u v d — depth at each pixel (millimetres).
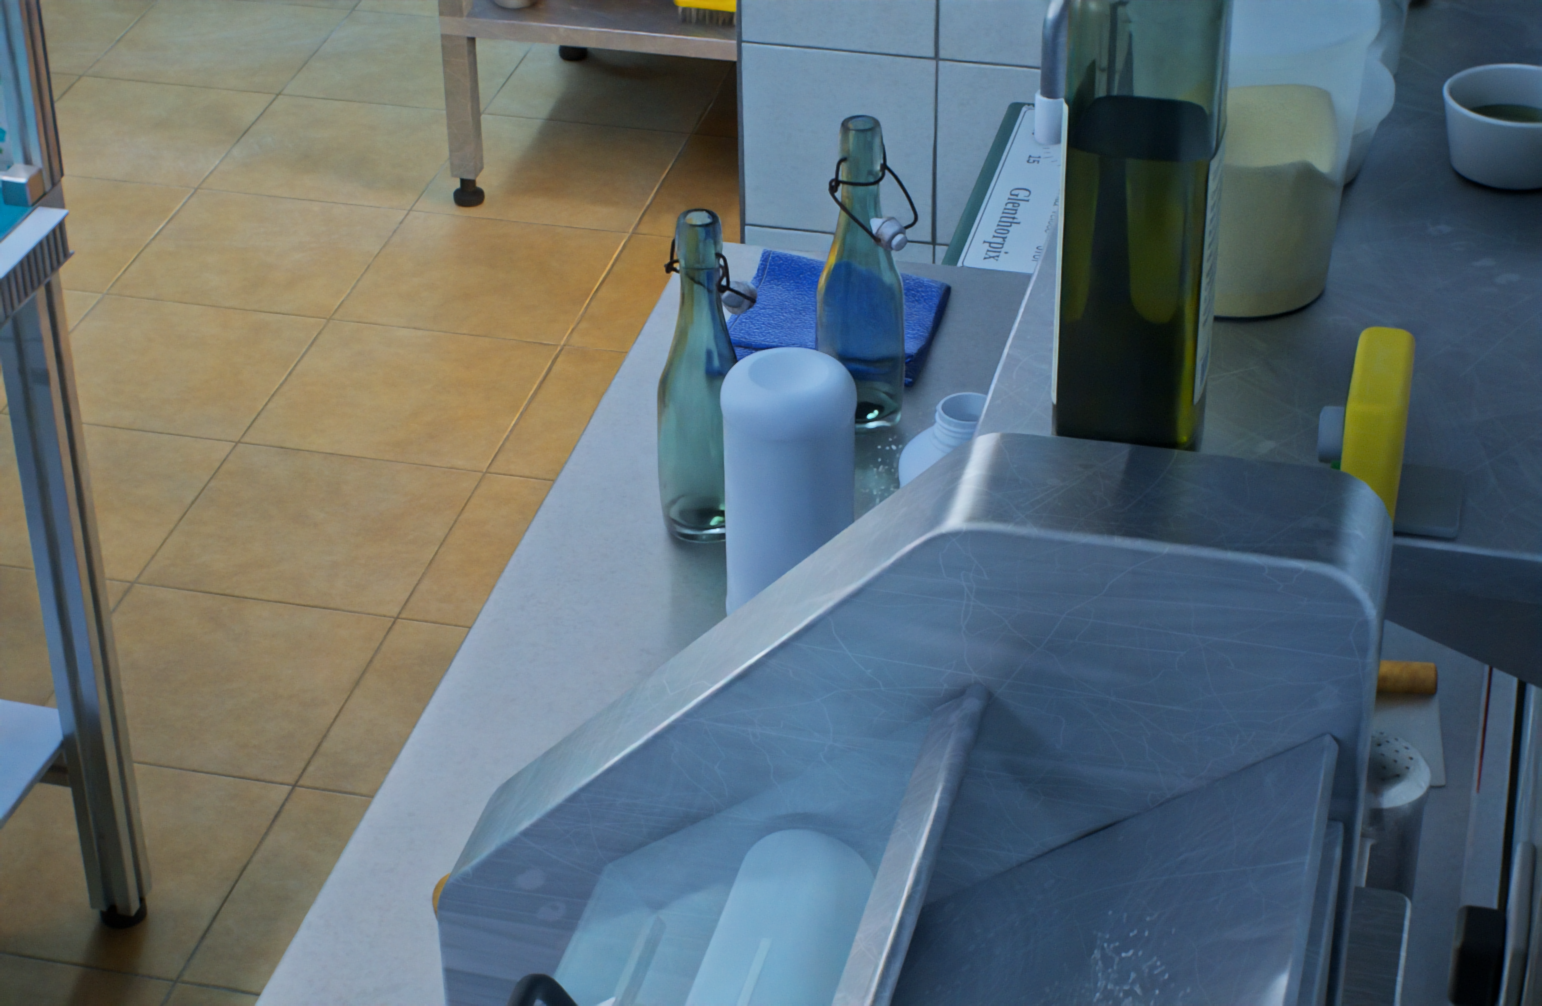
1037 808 1317
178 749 3551
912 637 1286
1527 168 1607
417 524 3938
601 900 1354
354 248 4557
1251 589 1235
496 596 2219
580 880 1398
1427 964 1877
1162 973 1192
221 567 3862
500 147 4828
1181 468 1282
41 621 3768
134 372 4265
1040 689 1284
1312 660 1246
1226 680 1260
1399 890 1888
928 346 2503
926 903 1358
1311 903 1179
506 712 2103
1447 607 1462
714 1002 1255
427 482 4020
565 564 2252
